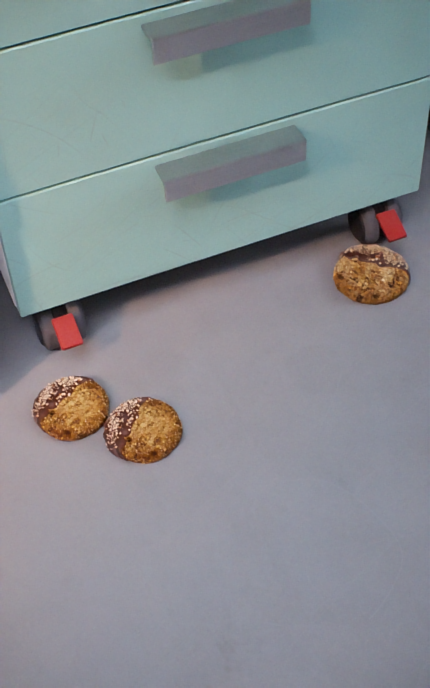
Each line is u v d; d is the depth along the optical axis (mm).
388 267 1138
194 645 882
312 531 949
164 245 1049
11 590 922
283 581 918
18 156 907
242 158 976
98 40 858
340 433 1018
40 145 908
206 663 871
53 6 821
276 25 885
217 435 1022
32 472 1002
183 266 1172
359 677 858
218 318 1120
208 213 1042
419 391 1047
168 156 972
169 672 868
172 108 936
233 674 864
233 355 1086
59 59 856
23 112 878
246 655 875
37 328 1075
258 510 966
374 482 980
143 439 1006
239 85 947
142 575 927
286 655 873
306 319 1114
